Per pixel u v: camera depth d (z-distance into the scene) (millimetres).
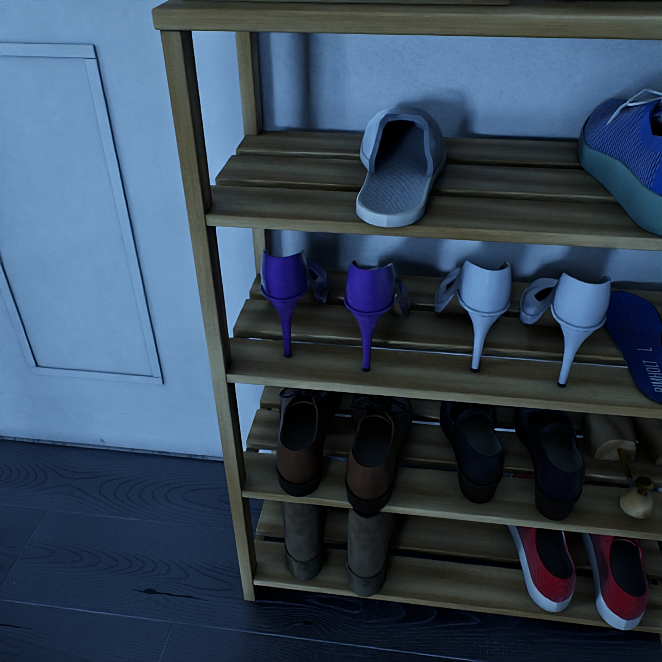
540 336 881
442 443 1023
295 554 1031
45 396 1337
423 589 1060
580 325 718
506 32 547
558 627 1068
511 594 1052
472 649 1040
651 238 642
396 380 808
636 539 1034
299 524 989
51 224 1092
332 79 890
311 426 1034
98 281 1148
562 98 864
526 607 1033
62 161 1021
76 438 1399
